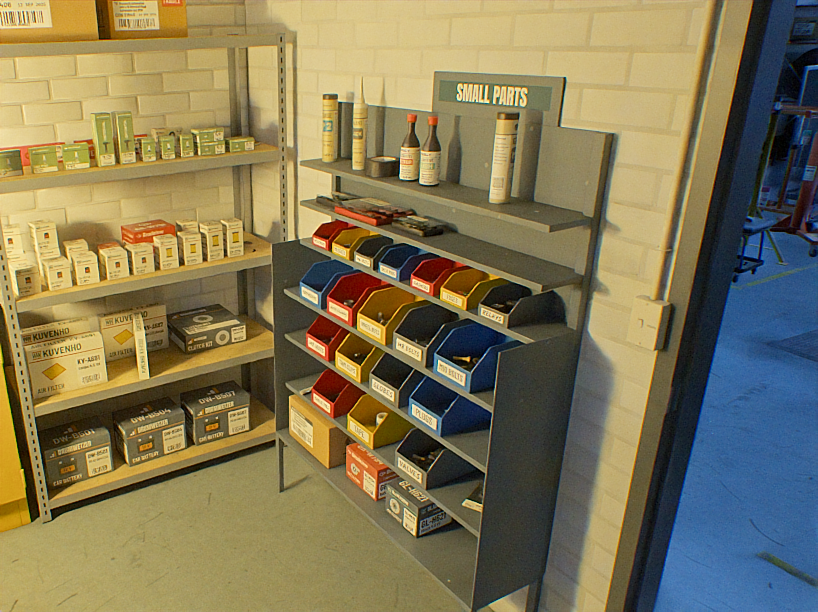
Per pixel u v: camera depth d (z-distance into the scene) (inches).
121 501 121.78
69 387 113.97
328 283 100.62
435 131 82.56
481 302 77.21
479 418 85.22
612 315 70.75
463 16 80.04
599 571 78.90
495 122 78.53
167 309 134.93
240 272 139.50
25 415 109.22
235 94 127.05
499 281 80.44
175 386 141.33
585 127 69.17
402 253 93.25
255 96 126.18
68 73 113.06
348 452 104.49
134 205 125.27
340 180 107.38
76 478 120.19
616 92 65.57
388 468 99.34
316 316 114.92
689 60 59.27
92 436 119.49
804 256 232.16
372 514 97.74
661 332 65.62
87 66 114.06
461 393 78.18
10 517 114.98
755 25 55.25
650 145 63.74
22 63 109.51
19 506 115.10
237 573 104.72
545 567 85.79
